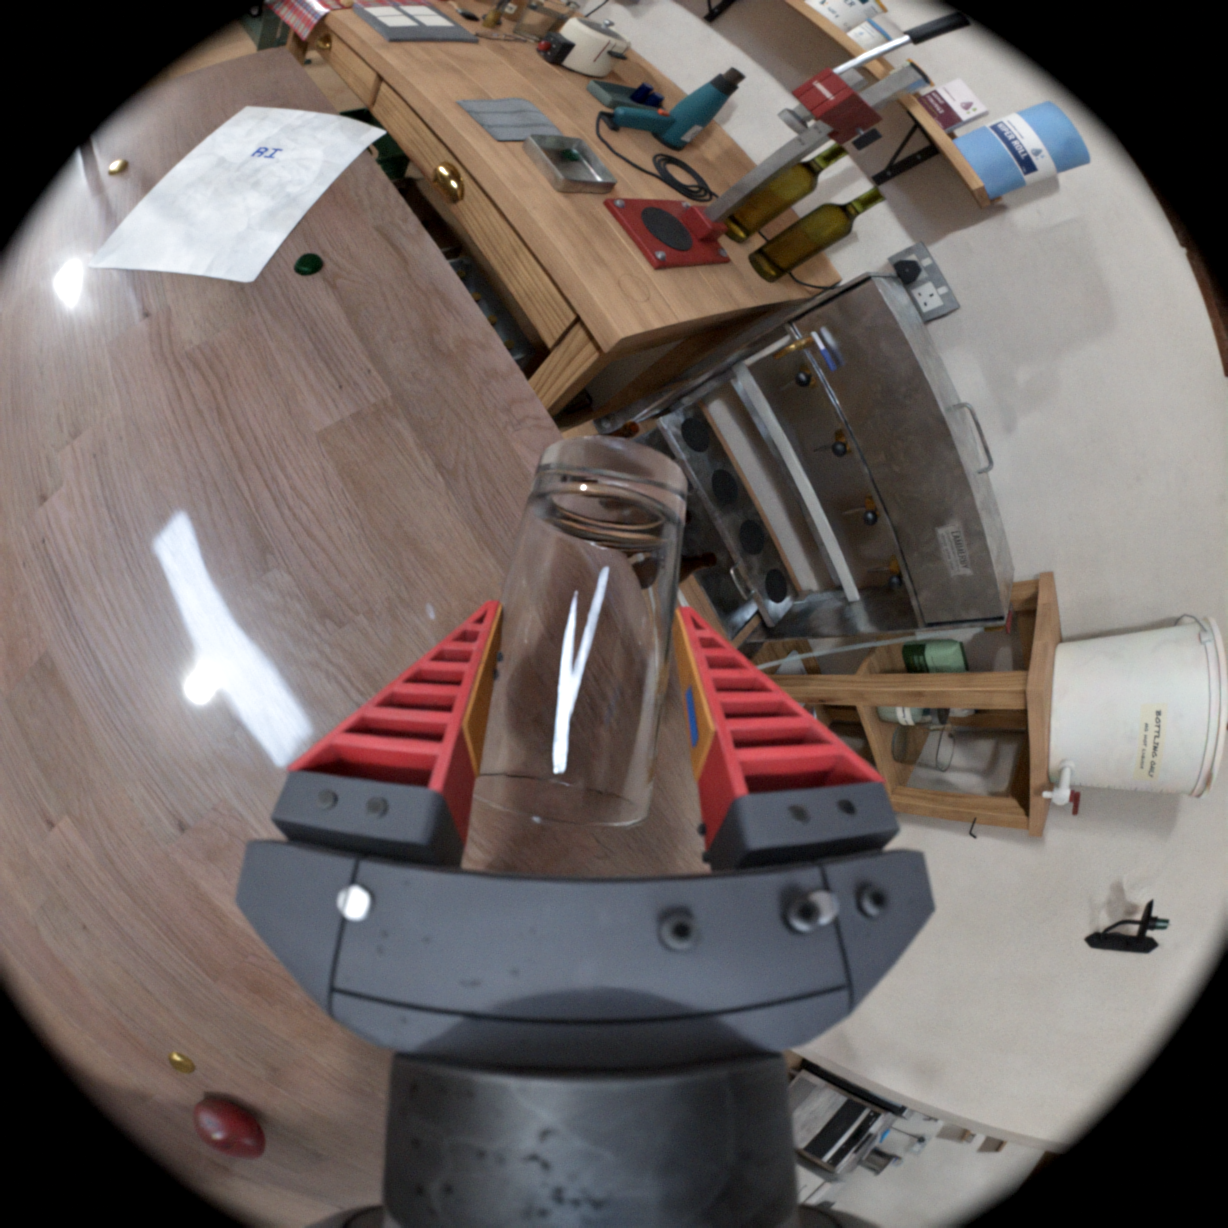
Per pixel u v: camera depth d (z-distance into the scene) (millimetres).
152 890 226
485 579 411
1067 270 387
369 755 94
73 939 158
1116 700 487
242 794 288
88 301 190
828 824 81
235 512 302
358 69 396
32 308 141
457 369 407
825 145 551
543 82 508
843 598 1096
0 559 164
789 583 1180
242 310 294
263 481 315
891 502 719
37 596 192
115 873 208
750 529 1115
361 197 347
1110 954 361
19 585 179
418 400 387
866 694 902
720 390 1181
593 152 506
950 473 605
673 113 569
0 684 160
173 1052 181
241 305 293
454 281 407
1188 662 360
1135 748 438
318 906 57
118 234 189
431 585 386
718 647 135
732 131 645
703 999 51
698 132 608
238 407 300
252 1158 145
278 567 321
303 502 333
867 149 504
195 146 213
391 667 364
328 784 82
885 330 547
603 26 438
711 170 712
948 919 734
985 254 499
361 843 77
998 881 717
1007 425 681
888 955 54
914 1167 1016
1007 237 440
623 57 504
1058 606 768
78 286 176
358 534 356
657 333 590
